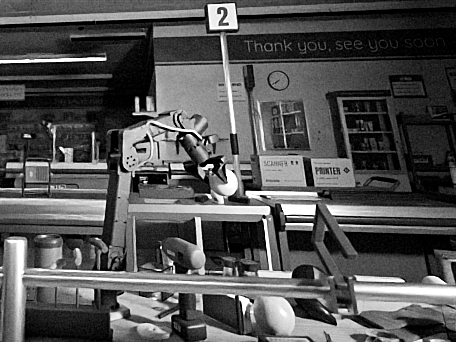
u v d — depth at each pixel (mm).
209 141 1371
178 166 4984
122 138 1185
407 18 6375
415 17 6364
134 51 9158
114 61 10271
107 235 1125
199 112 6394
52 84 14197
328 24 6507
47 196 2669
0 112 15043
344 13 5434
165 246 1035
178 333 946
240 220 2244
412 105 6027
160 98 6502
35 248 1134
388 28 6371
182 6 6170
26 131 14276
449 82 6036
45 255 1113
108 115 14500
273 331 917
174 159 6251
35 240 1141
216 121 6324
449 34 6217
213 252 4671
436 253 2689
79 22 5828
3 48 8866
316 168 2953
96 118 14526
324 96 6219
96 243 973
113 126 14369
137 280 788
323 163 2956
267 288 756
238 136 6222
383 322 982
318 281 755
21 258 824
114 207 1138
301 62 6398
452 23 6269
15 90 10666
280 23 6611
